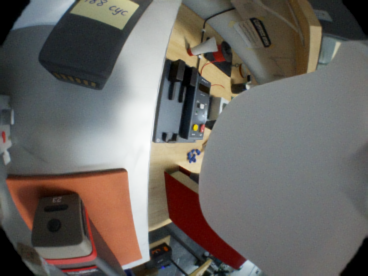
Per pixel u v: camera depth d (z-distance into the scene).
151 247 1.111
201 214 0.245
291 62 0.394
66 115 0.070
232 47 0.469
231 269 2.952
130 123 0.116
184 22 0.271
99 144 0.097
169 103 0.288
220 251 0.216
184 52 0.301
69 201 0.061
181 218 0.320
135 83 0.110
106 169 0.105
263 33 0.301
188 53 0.306
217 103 0.392
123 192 0.112
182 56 0.300
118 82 0.098
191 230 0.293
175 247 1.841
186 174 0.350
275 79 0.596
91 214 0.086
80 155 0.084
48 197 0.051
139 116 0.121
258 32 0.308
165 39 0.118
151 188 0.316
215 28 0.362
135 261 0.143
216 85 0.430
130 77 0.105
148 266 0.905
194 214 0.265
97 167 0.098
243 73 0.588
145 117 0.126
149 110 0.128
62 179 0.066
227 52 0.342
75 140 0.080
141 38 0.099
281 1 0.122
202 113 0.332
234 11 0.245
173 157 0.352
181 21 0.264
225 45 0.329
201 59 0.351
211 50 0.264
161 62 0.123
